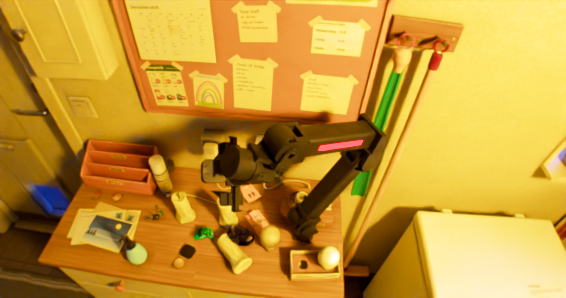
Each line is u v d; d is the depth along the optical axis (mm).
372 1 647
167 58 786
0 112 1169
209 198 1047
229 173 583
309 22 696
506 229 1011
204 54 771
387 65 770
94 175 1064
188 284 846
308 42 734
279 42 740
